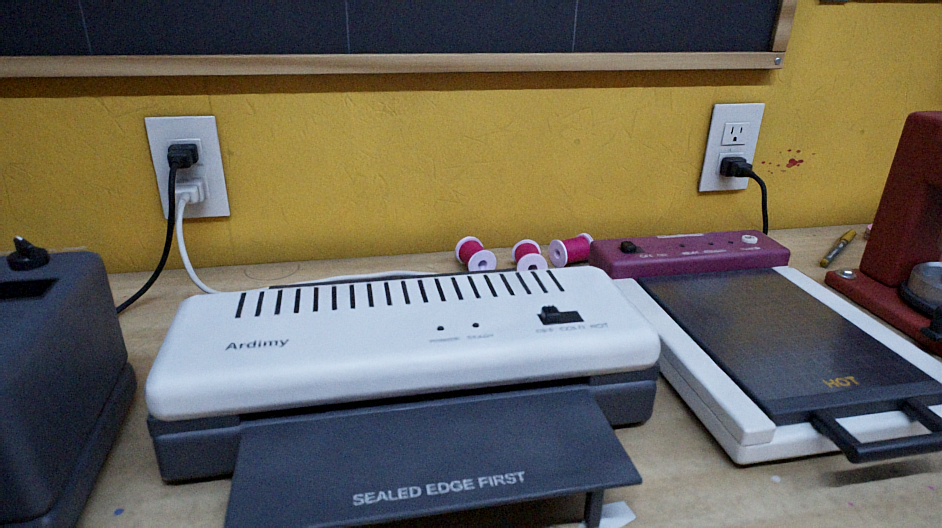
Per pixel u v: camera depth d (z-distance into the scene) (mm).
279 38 639
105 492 419
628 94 751
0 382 318
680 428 488
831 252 781
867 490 433
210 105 663
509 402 440
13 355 333
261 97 670
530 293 500
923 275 630
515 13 675
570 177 782
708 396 470
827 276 717
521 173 767
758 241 684
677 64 728
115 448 457
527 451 396
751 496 426
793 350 516
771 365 495
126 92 642
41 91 626
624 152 782
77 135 649
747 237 684
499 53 685
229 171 696
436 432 411
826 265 760
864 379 480
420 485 368
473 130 732
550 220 802
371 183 734
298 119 687
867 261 703
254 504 353
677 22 715
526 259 698
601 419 426
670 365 525
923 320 617
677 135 787
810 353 512
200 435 408
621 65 715
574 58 701
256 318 457
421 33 665
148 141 666
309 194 725
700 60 732
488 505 359
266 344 426
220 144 682
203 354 414
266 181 709
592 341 444
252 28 630
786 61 774
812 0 747
